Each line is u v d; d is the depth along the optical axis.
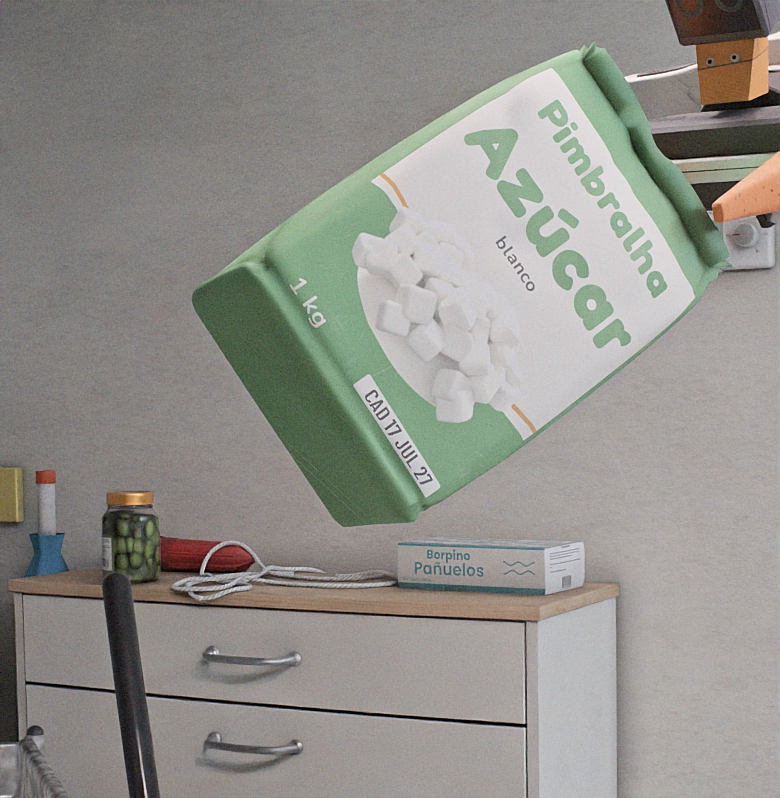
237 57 2.734
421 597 2.290
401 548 2.401
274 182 2.697
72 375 2.871
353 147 2.633
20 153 2.934
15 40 2.947
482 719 2.202
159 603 2.438
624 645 2.415
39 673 2.536
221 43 2.749
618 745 2.415
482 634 2.205
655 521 2.399
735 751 2.335
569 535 2.458
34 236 2.915
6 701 2.927
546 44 2.490
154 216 2.801
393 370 0.580
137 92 2.823
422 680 2.243
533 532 2.484
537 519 2.481
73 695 2.506
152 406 2.794
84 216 2.867
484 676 2.202
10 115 2.947
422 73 2.582
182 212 2.775
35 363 2.908
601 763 2.349
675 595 2.382
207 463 2.743
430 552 2.375
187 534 2.758
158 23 2.807
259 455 2.699
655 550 2.398
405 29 2.597
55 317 2.890
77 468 2.863
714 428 2.362
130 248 2.821
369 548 2.606
